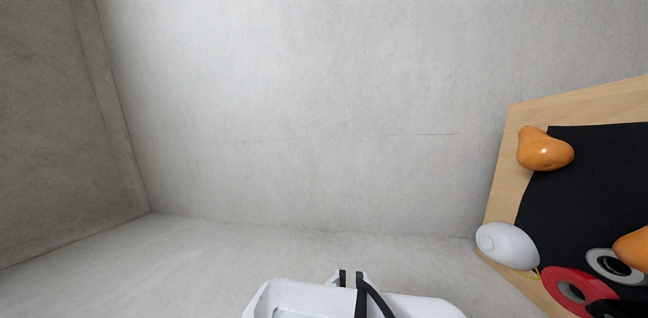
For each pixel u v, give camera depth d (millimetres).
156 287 357
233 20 487
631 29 316
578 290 227
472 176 459
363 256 456
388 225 550
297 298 131
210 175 653
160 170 710
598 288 197
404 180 503
